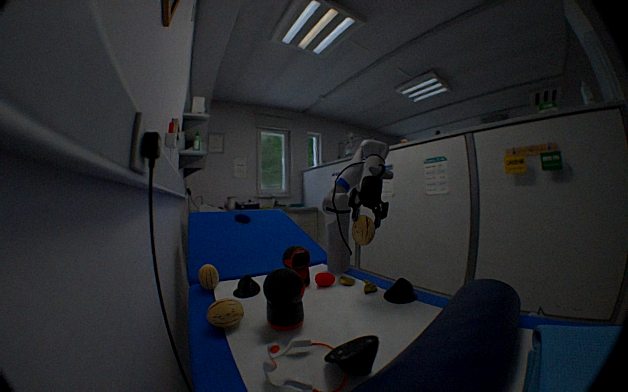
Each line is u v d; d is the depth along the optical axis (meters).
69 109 0.073
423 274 1.461
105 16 0.106
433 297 0.482
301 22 1.314
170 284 0.698
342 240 0.790
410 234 1.615
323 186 2.807
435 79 1.962
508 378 0.116
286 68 2.091
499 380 0.099
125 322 0.205
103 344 0.123
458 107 2.695
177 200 1.300
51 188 0.091
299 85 2.494
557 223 0.560
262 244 1.007
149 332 0.301
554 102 0.528
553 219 0.589
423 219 1.506
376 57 1.817
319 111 3.371
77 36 0.053
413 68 1.912
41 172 0.076
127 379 0.135
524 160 0.750
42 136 0.051
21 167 0.052
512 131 0.830
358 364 0.230
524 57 1.033
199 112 1.398
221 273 0.734
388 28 1.352
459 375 0.128
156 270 0.262
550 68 0.916
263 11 1.214
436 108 2.867
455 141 1.235
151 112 0.447
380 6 1.110
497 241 0.941
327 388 0.226
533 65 1.058
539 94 1.419
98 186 0.190
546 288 0.553
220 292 0.598
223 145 2.771
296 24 1.347
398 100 2.794
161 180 0.475
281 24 1.323
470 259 1.108
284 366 0.285
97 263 0.168
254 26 1.382
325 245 2.759
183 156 1.389
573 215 0.458
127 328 0.205
